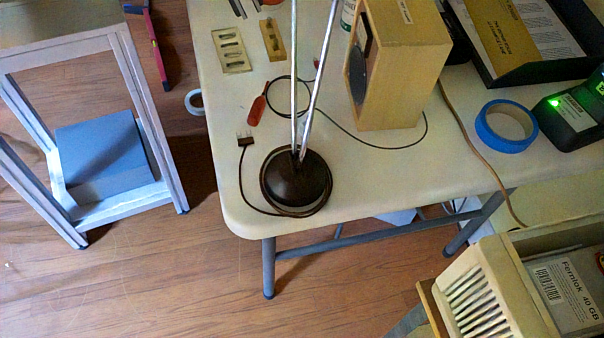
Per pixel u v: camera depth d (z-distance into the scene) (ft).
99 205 4.164
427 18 1.991
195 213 4.726
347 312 4.286
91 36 2.569
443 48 1.926
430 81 2.104
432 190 2.231
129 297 4.217
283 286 4.376
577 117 2.352
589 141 2.387
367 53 2.070
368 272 4.513
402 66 1.987
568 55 2.794
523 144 2.324
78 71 5.660
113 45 2.679
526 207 3.831
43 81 5.533
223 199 2.123
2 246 4.391
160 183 4.333
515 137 2.447
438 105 2.532
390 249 4.664
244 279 4.386
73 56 2.633
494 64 2.691
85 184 3.911
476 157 2.355
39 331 4.003
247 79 2.535
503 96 2.605
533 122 2.409
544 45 2.826
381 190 2.206
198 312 4.188
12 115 5.230
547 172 2.371
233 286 4.342
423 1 2.054
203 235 4.600
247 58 2.598
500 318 1.776
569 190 3.321
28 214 4.588
